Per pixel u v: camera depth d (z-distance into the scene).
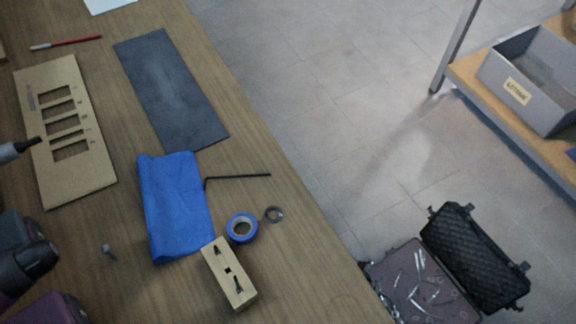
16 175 0.745
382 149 1.857
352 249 1.597
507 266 1.263
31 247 0.442
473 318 1.424
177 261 0.664
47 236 0.684
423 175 1.786
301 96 2.022
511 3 2.441
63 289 0.638
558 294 1.522
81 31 0.955
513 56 1.896
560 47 1.747
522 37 1.787
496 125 1.944
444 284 1.485
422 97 2.032
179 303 0.629
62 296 0.595
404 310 1.430
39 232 0.665
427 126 1.935
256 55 2.172
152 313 0.621
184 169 0.754
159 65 0.896
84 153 0.767
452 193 1.741
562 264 1.584
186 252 0.669
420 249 1.545
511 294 1.295
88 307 0.624
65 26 0.963
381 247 1.604
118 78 0.878
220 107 0.841
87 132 0.793
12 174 0.746
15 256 0.437
